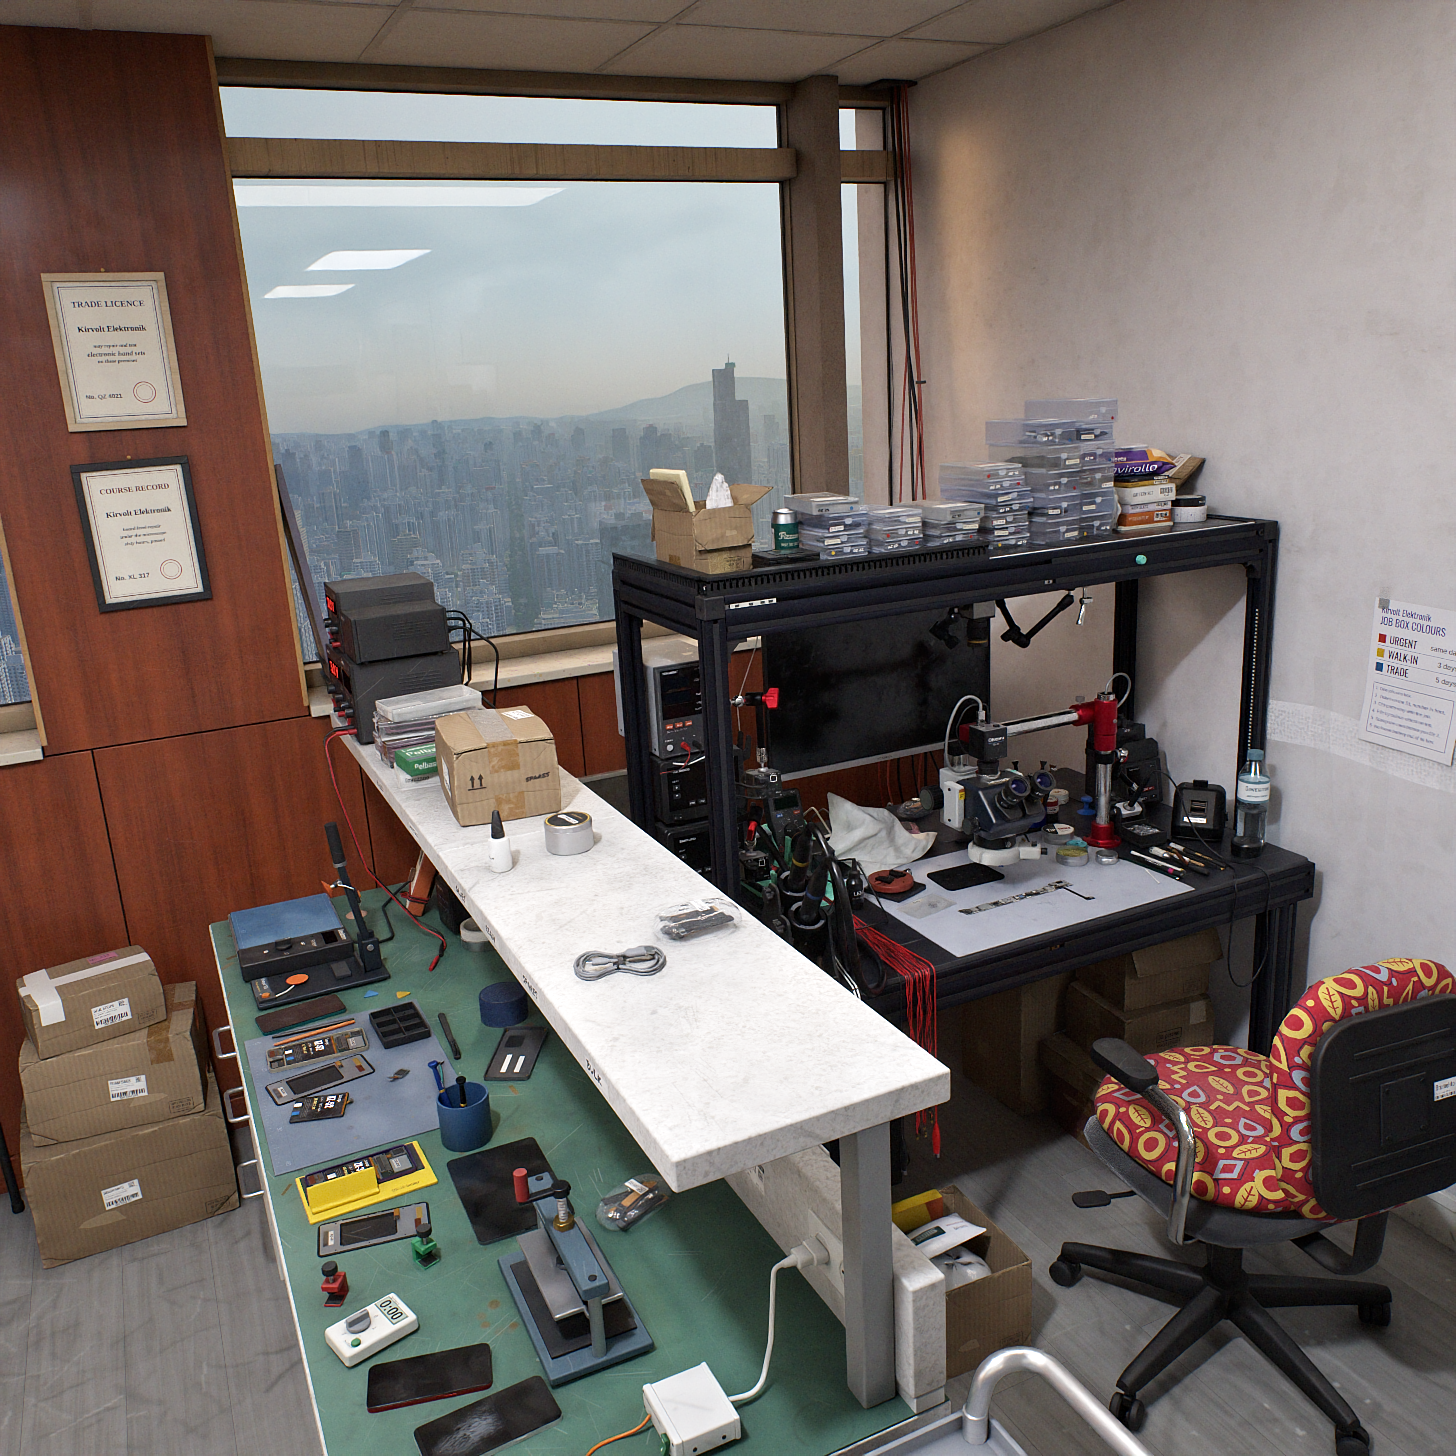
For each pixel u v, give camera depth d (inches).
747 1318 59.29
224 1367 98.95
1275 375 106.19
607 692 138.52
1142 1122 90.01
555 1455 52.35
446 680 100.80
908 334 146.81
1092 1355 95.30
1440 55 89.37
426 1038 86.16
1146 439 120.48
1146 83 113.46
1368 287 97.25
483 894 69.37
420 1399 55.34
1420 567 97.16
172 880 123.17
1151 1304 100.03
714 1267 62.78
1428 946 101.95
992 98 132.12
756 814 96.24
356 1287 62.80
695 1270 62.65
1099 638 130.90
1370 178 95.64
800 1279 61.62
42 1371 99.60
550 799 81.22
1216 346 111.23
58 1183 109.97
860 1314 52.51
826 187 140.29
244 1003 92.81
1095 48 118.22
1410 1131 76.71
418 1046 85.18
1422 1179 77.73
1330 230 99.37
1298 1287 94.59
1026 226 130.65
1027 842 103.49
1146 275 117.14
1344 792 106.79
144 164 109.08
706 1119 47.39
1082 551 99.23
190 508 115.98
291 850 127.49
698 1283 61.74
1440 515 95.00
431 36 113.47
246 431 117.18
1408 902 102.95
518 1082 80.31
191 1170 115.13
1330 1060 74.17
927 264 146.79
